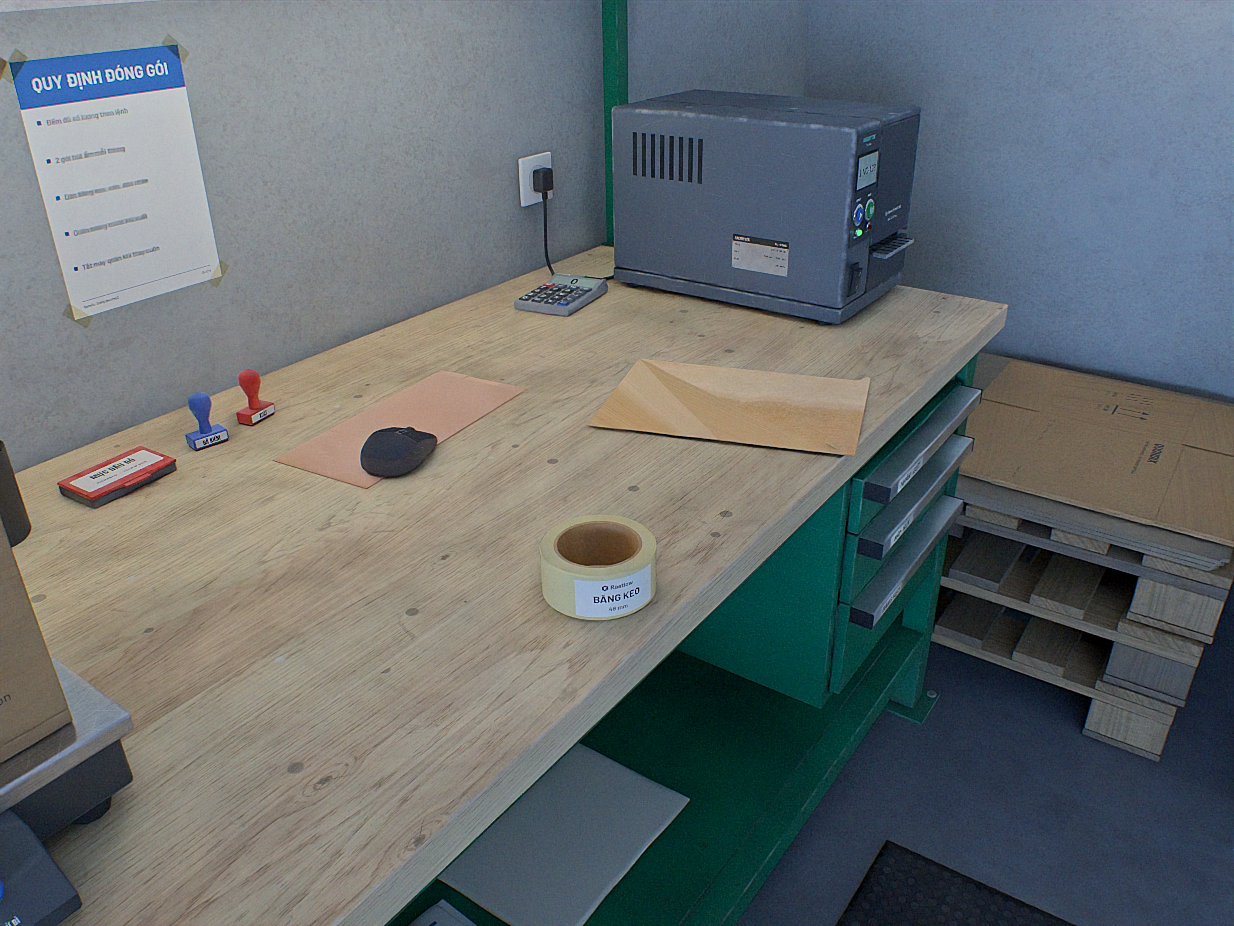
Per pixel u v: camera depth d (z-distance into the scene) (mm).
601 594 871
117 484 1092
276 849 660
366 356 1474
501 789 728
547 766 775
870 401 1304
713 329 1557
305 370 1428
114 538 1020
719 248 1609
